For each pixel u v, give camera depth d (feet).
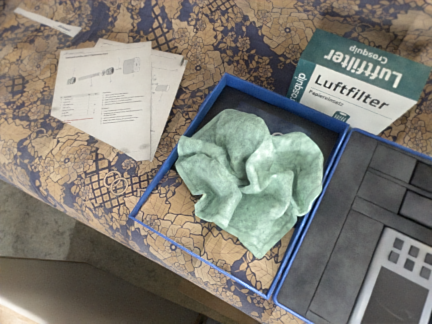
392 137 1.466
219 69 1.697
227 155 1.331
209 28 1.686
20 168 1.519
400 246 1.149
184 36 1.752
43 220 5.770
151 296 4.643
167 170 1.421
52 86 1.725
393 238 1.167
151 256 1.428
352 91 1.167
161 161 1.463
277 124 1.482
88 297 3.064
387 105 1.136
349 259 1.157
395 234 1.172
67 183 1.421
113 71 1.685
